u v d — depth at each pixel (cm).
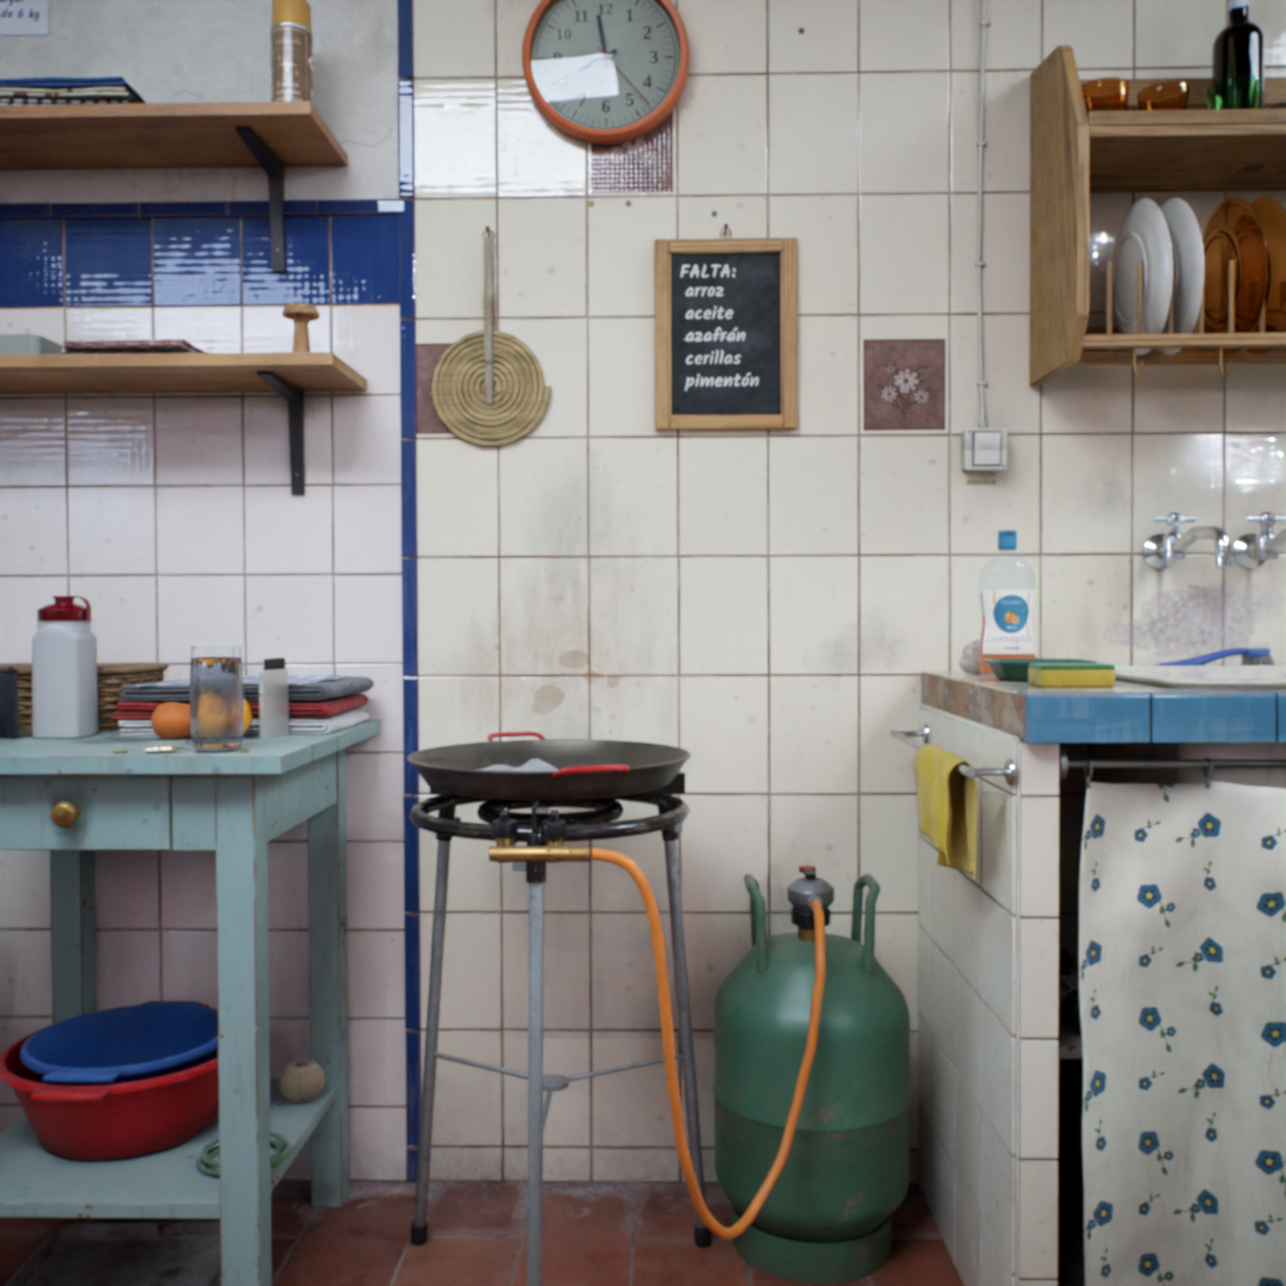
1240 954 149.2
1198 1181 154.6
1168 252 179.9
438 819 162.4
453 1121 210.4
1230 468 205.2
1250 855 147.7
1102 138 182.1
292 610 209.3
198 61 207.7
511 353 206.1
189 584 209.5
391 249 207.6
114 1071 170.8
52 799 159.7
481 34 206.6
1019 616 188.2
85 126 189.9
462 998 209.9
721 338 205.8
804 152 205.8
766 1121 177.1
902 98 205.2
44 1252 184.6
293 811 176.6
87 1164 173.2
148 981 211.0
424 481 208.3
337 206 207.2
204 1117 181.3
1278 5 203.5
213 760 154.9
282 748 163.3
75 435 209.5
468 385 206.8
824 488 206.8
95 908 211.0
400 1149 210.6
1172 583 205.8
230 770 154.9
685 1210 200.2
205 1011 196.9
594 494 207.7
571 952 209.4
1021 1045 150.4
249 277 208.3
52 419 209.5
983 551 206.4
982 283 205.5
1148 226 184.0
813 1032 170.9
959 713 180.2
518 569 208.3
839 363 206.3
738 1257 185.4
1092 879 152.4
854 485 206.7
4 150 199.5
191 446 209.1
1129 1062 153.4
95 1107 169.7
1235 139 182.7
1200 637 205.9
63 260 209.1
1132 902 152.7
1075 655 206.5
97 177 208.4
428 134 207.1
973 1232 170.8
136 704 181.6
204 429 209.0
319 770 190.0
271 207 206.4
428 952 209.9
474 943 209.7
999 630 188.4
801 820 208.0
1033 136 202.5
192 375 194.0
